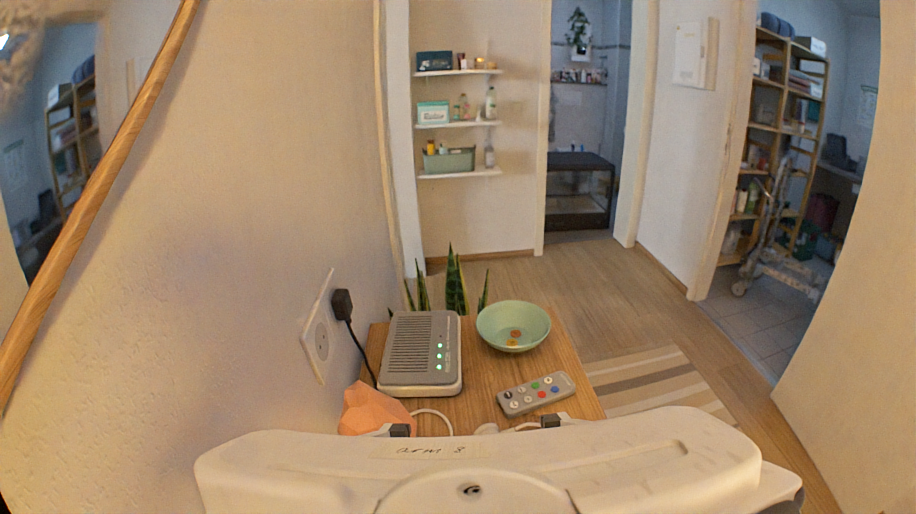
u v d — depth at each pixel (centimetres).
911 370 59.3
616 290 222.6
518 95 209.9
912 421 53.0
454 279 101.2
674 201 222.4
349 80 62.7
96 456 5.2
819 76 192.1
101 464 5.3
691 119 193.1
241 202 25.5
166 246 15.0
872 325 80.6
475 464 7.8
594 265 251.3
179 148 16.1
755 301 207.1
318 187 46.9
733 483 7.3
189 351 16.1
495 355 61.4
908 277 65.8
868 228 84.4
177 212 16.3
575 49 370.5
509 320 68.1
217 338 19.9
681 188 213.2
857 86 218.5
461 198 232.3
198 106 17.8
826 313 105.0
